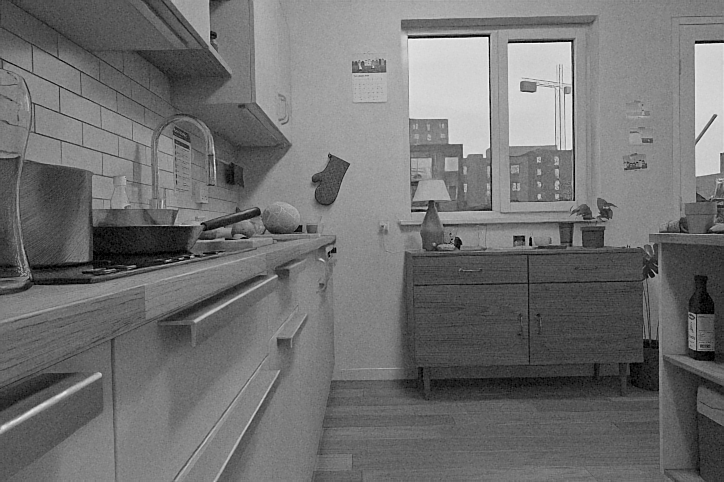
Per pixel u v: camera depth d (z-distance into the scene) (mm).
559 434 2228
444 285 2618
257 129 2544
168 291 411
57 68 1255
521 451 2068
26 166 465
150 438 428
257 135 2705
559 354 2620
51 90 1229
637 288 2611
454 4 3036
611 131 3049
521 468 1924
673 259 1645
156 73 1869
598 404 2586
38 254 475
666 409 1656
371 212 3066
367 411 2555
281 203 2040
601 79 3043
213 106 2056
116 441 372
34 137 1161
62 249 496
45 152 1201
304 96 3052
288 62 2957
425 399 2700
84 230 529
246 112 2122
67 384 265
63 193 497
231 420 658
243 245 1011
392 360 3086
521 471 1901
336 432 2300
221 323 530
